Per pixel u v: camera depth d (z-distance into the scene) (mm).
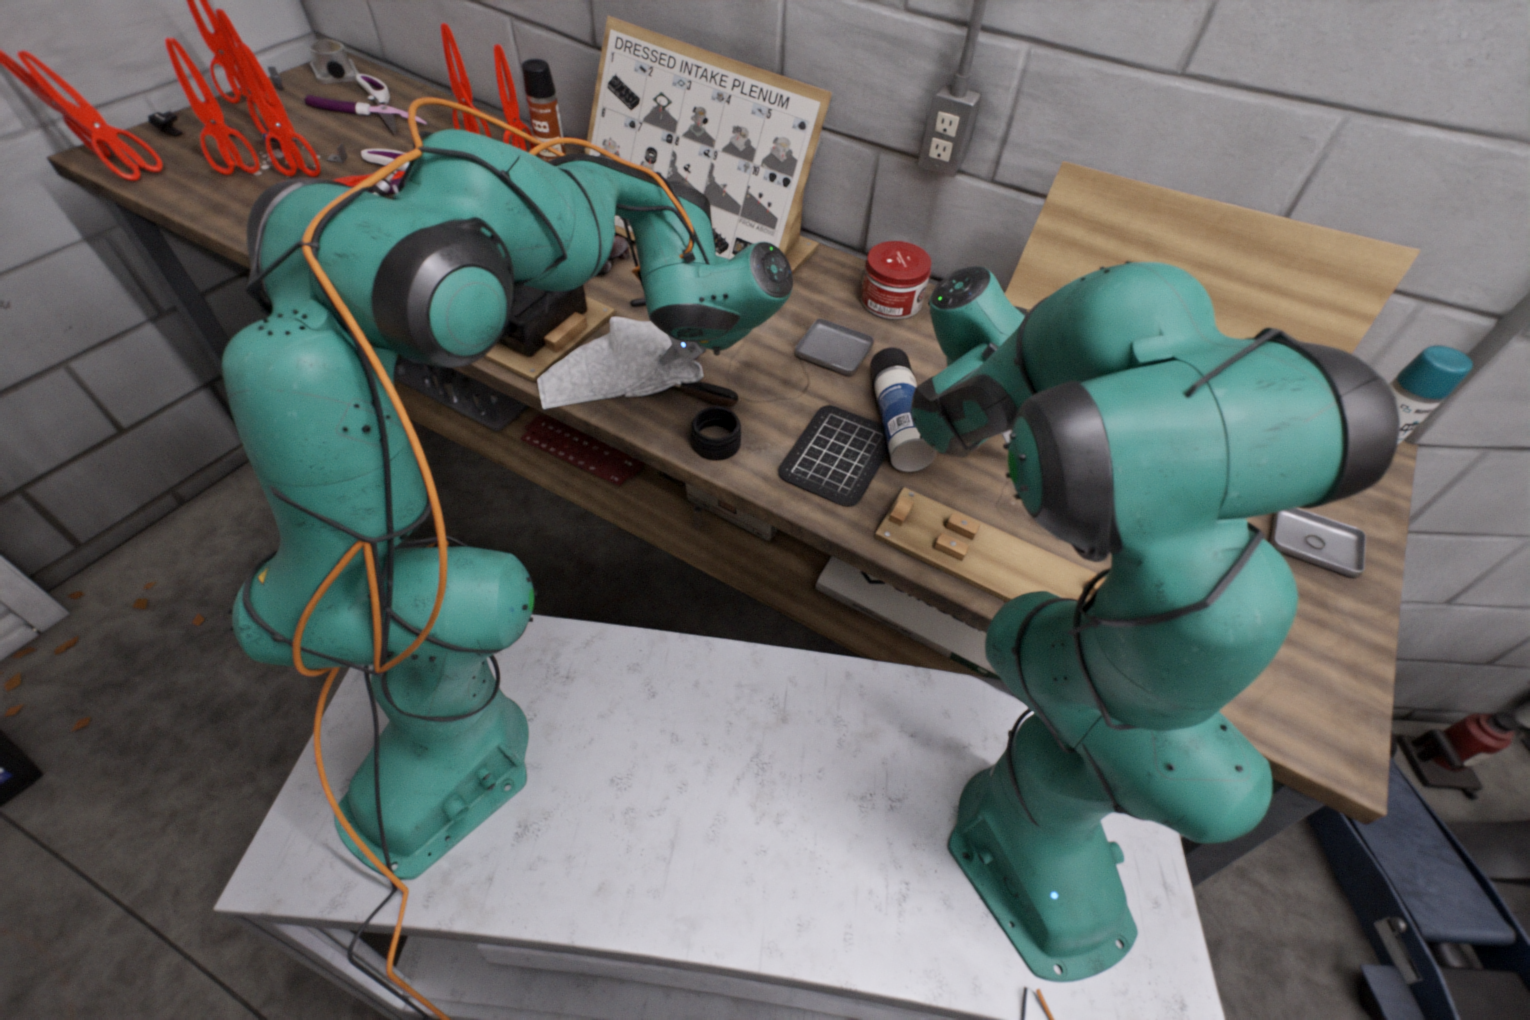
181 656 1918
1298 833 1790
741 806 1027
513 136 1636
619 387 1280
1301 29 1062
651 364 1272
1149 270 578
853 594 1840
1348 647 1051
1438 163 1083
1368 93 1071
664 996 1401
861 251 1577
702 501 2002
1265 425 503
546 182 714
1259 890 1713
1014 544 1110
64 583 2028
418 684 837
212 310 2036
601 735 1077
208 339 1884
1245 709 988
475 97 1853
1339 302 1134
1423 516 1415
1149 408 514
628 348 1285
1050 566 1089
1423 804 1734
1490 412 1238
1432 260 1150
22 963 1551
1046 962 936
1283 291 1154
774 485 1173
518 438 2142
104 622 1966
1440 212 1113
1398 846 1657
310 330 621
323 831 995
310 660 769
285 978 1536
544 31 1642
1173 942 967
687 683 1129
